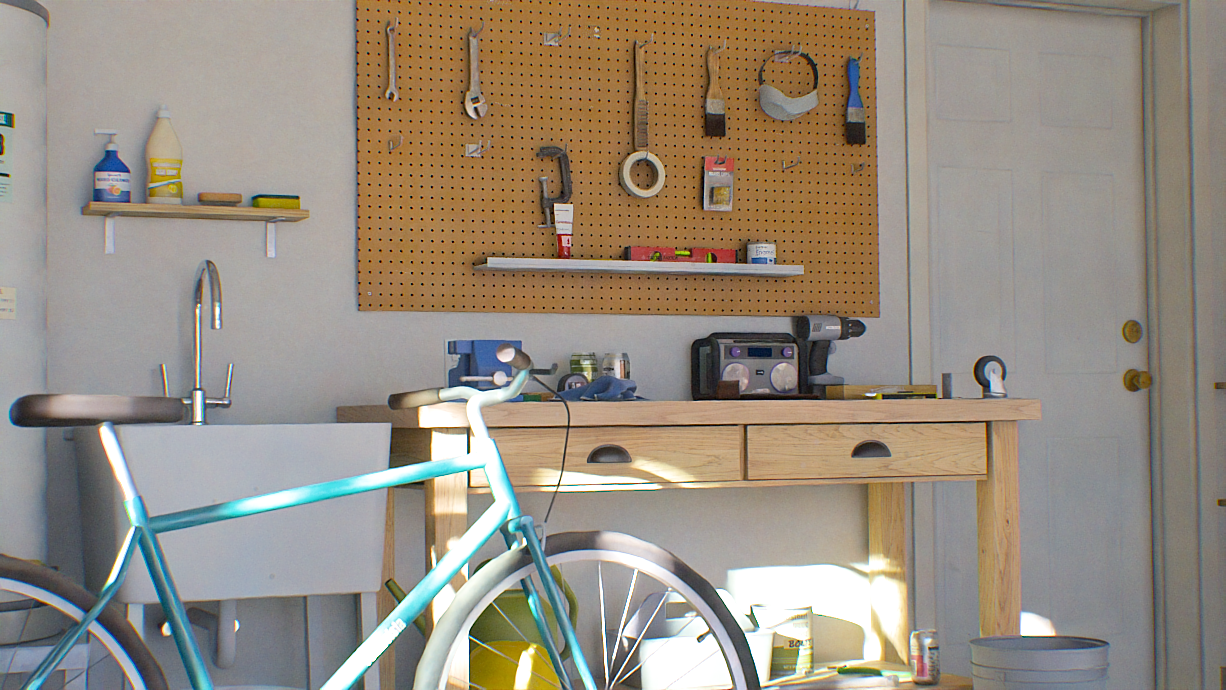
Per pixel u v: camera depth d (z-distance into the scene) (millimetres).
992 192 5519
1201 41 5628
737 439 4332
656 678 4516
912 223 5209
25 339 3785
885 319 5183
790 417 4325
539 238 4762
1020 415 4573
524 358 3247
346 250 4591
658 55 4912
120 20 4399
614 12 4867
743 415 4278
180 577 3822
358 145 4585
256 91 4518
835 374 5114
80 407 3126
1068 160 5633
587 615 4804
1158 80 5704
